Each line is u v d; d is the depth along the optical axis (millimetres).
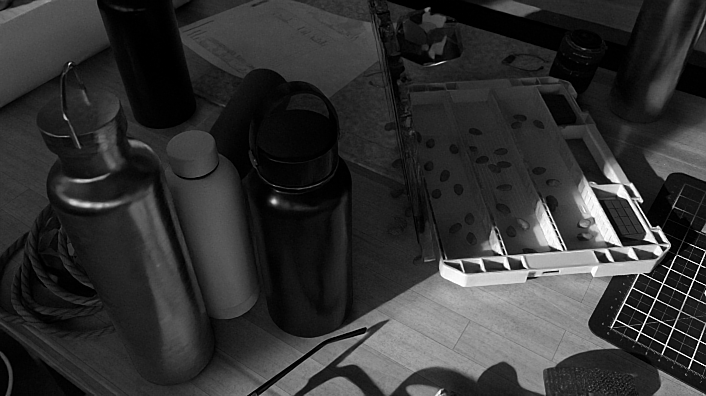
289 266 523
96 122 380
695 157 801
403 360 588
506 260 641
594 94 905
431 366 583
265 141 467
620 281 652
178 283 488
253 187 491
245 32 1037
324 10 1090
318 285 545
